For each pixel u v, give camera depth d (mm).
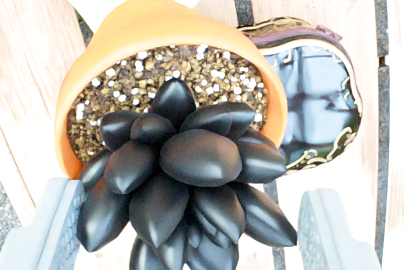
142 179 138
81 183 150
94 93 160
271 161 142
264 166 142
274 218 150
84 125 164
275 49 272
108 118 150
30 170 339
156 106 154
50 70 305
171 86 149
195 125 149
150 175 143
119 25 162
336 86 285
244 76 165
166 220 129
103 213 139
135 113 156
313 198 144
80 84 144
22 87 308
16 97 310
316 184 383
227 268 157
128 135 152
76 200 140
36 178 342
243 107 158
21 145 328
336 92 287
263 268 420
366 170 384
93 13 264
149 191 136
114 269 396
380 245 433
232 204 141
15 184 342
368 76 342
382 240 430
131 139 146
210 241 157
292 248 414
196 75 160
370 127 364
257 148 146
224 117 143
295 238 152
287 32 276
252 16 309
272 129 180
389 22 323
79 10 262
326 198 143
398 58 338
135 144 143
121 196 143
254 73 167
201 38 143
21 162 334
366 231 419
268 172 142
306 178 378
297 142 299
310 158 309
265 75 161
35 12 285
